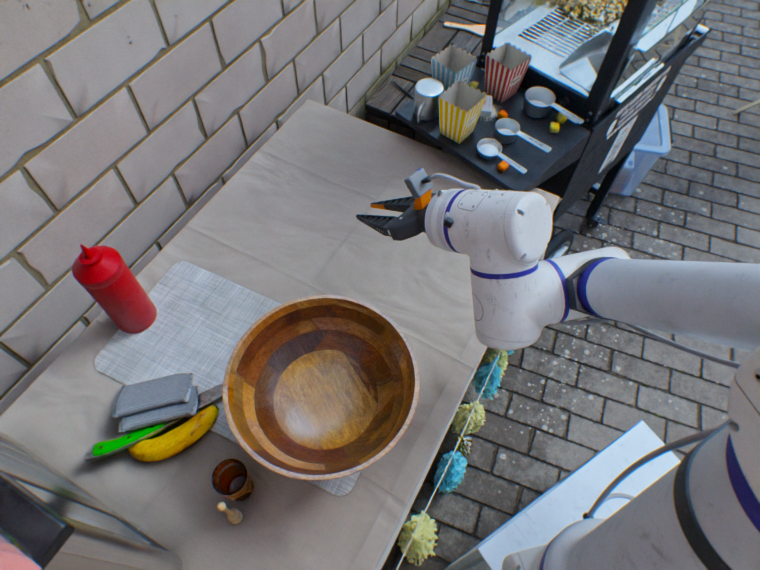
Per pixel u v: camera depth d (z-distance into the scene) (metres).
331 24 1.545
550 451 1.645
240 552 0.827
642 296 0.617
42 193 0.943
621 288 0.658
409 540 1.349
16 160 0.871
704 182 2.263
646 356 1.822
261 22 1.266
